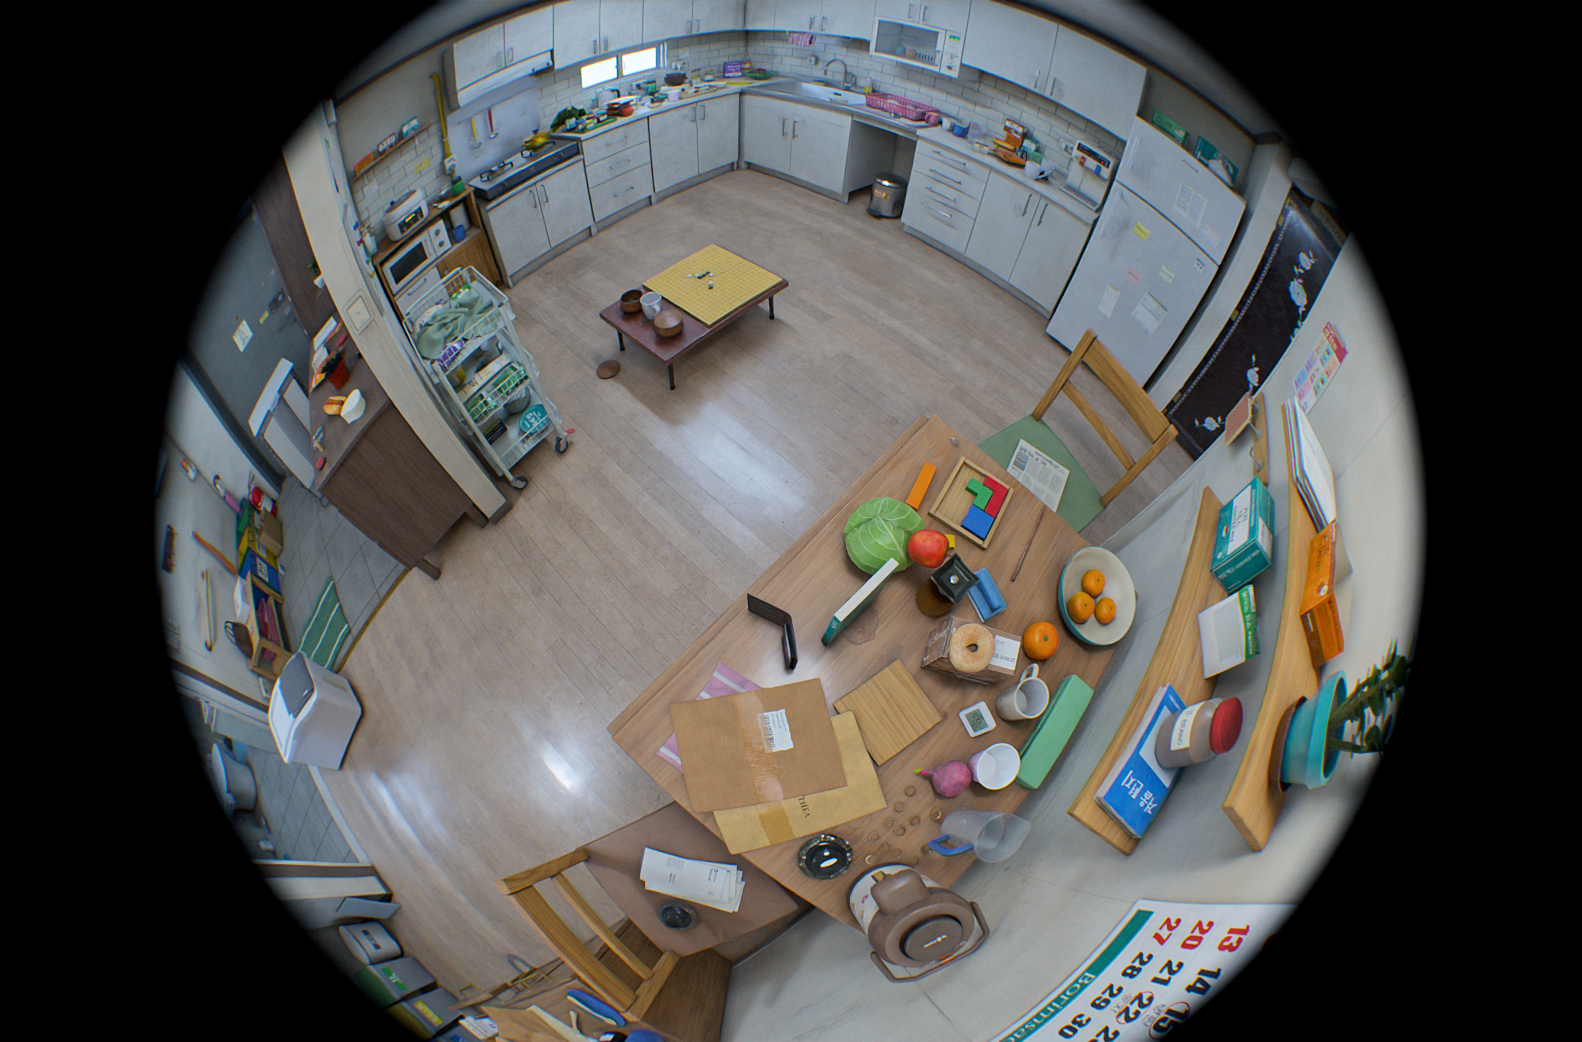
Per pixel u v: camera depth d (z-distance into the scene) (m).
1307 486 0.287
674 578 1.753
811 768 0.845
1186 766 0.442
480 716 1.480
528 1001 0.439
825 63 2.194
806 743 0.866
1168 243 1.337
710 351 2.186
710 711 0.887
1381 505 0.138
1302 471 0.300
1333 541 0.217
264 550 1.423
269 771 0.903
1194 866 0.247
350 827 1.050
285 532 1.665
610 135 2.006
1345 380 0.255
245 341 0.840
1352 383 0.225
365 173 0.990
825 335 2.258
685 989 0.777
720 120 2.468
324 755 1.052
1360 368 0.184
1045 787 0.836
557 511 1.834
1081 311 2.077
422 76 0.669
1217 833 0.254
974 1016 0.295
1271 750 0.191
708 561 1.785
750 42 2.229
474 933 0.998
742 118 2.574
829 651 0.950
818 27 1.652
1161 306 1.639
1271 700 0.214
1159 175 1.063
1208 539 0.606
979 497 1.079
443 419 1.265
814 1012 0.562
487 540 1.767
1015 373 2.249
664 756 0.848
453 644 1.580
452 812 1.283
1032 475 1.478
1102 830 0.426
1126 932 0.249
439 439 1.299
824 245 2.588
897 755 0.870
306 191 0.238
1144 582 1.101
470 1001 0.358
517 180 1.813
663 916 0.867
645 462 1.937
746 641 0.951
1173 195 1.088
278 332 1.177
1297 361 0.507
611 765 1.468
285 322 1.203
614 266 2.466
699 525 1.839
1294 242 0.562
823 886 0.751
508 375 1.534
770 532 1.841
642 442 1.974
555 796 1.394
